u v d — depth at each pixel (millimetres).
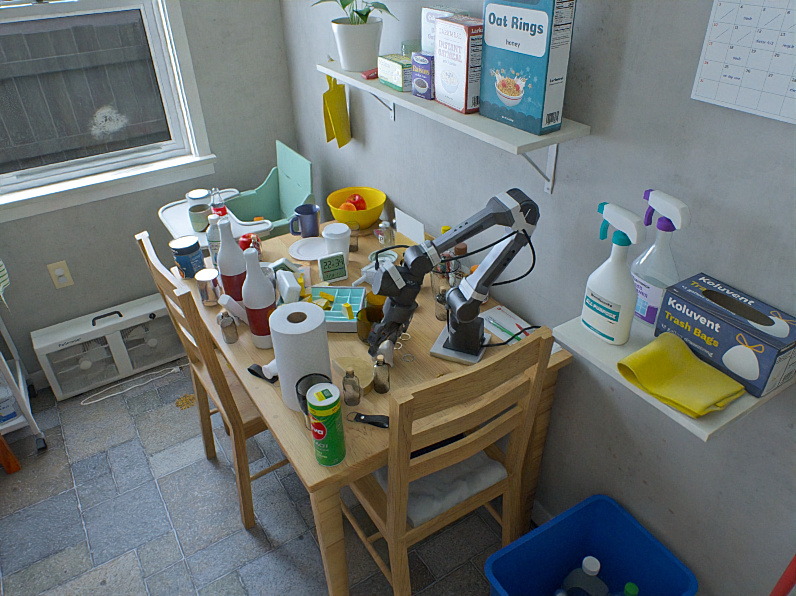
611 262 1110
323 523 1363
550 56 1174
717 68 1026
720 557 1383
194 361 2050
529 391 1423
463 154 1724
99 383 2626
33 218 2328
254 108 2596
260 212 2643
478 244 1803
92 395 2595
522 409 1473
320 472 1272
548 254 1552
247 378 1528
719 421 996
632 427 1492
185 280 1933
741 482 1266
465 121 1356
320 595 1828
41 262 2417
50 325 2551
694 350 1113
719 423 992
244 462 1880
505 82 1285
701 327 1086
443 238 1410
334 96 2138
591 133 1309
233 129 2588
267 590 1846
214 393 1920
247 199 2582
